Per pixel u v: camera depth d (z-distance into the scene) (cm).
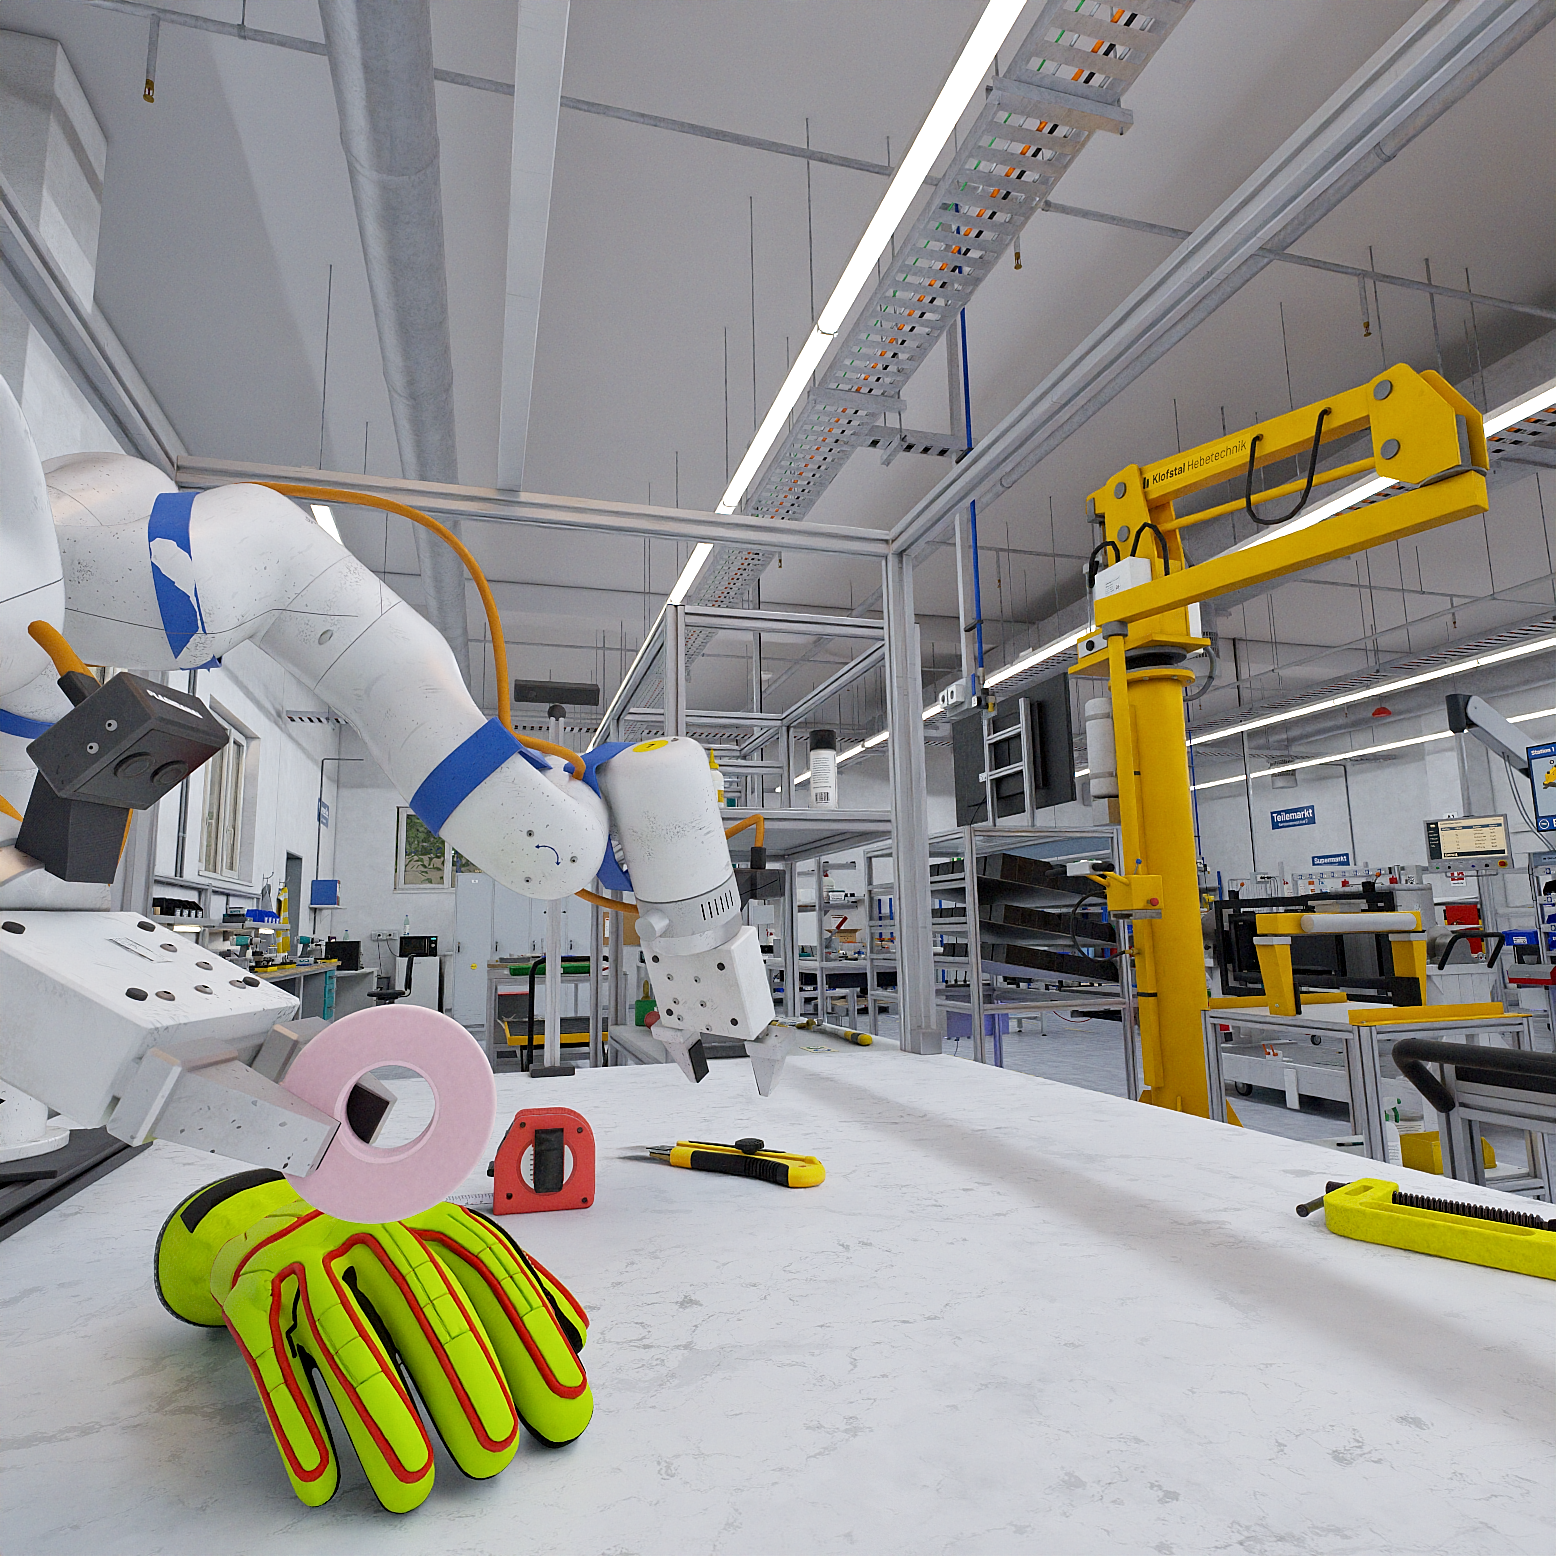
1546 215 481.7
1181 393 636.5
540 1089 125.6
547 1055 138.8
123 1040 28.9
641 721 313.0
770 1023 277.9
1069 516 823.8
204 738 35.2
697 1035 78.9
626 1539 31.6
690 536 160.5
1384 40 384.1
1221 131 426.6
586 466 719.0
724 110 410.5
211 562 54.7
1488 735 756.3
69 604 54.2
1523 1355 43.6
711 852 69.2
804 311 544.5
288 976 699.5
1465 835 728.3
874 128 421.3
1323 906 312.3
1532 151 441.3
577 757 64.4
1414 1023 273.3
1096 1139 89.5
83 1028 29.0
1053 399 120.5
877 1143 89.7
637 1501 33.7
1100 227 483.8
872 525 833.9
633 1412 40.0
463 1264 40.3
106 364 111.3
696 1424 38.9
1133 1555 30.3
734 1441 37.6
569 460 709.4
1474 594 1043.0
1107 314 552.7
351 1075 32.1
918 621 1069.2
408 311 415.5
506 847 61.3
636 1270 57.0
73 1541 32.1
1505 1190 273.5
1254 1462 35.4
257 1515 33.4
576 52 382.2
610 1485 34.7
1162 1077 388.2
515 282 102.8
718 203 462.7
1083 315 553.2
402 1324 36.4
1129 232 487.7
